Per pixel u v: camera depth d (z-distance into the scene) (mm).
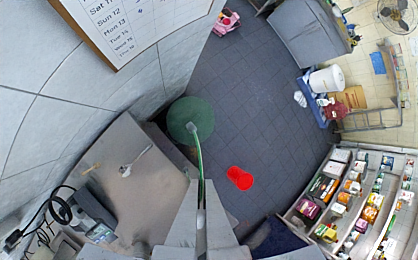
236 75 1461
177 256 61
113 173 400
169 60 392
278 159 1689
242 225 1594
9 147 67
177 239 75
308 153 1874
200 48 493
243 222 1595
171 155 1113
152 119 1239
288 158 1742
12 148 73
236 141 1496
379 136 1374
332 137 2090
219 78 1406
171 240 74
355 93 1340
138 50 200
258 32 1526
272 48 1595
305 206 1552
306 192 1702
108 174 395
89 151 371
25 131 93
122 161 409
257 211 1646
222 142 1450
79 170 358
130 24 133
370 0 492
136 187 426
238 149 1508
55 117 153
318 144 1948
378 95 1115
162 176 451
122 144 408
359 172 1344
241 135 1510
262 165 1616
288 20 1290
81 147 349
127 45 166
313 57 1407
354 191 1203
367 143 1671
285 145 1713
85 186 365
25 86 64
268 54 1578
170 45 308
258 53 1533
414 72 473
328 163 1783
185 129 848
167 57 362
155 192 446
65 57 100
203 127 883
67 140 240
